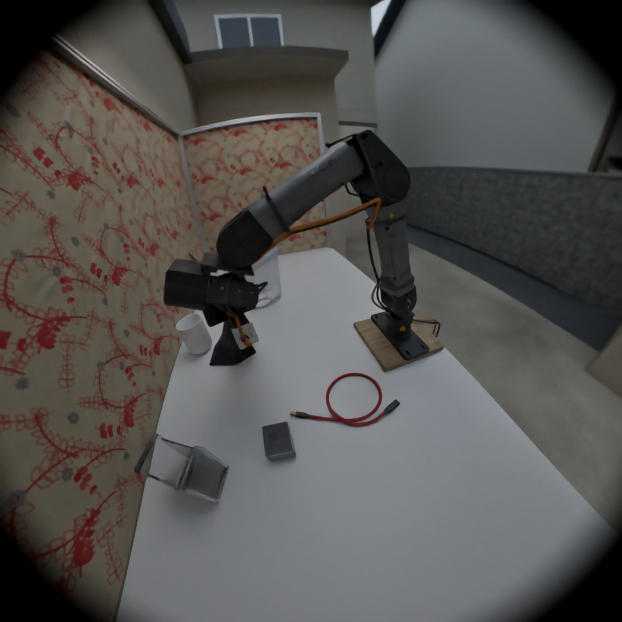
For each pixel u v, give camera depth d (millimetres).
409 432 326
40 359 152
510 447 249
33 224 154
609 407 724
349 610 128
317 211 1117
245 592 145
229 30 1888
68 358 194
